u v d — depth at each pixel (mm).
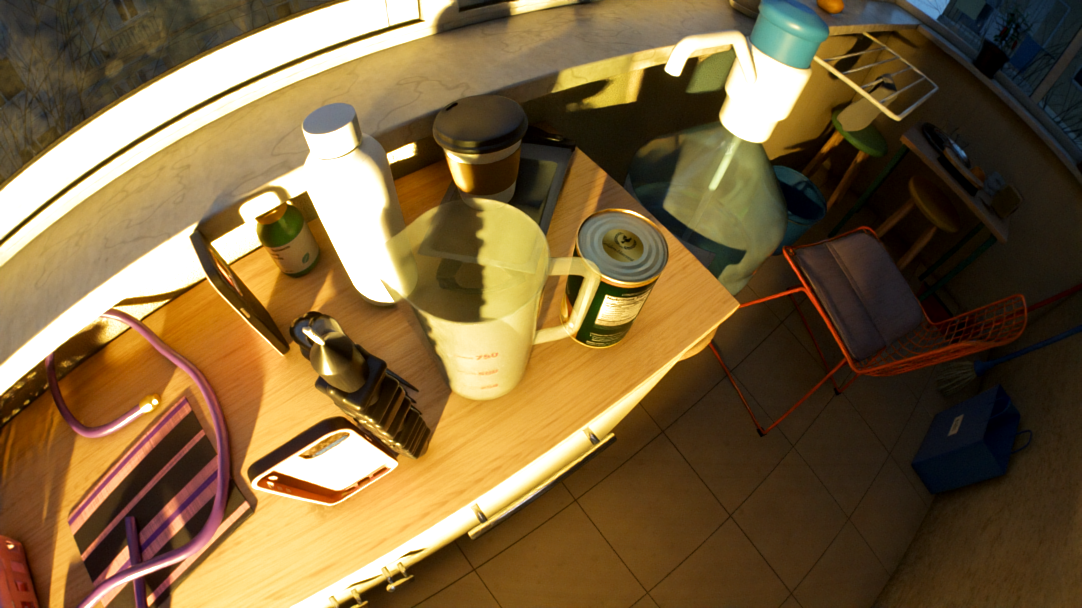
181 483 326
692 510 1084
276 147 351
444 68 425
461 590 953
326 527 329
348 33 412
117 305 374
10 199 244
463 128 352
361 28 416
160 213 307
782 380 1297
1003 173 1093
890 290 927
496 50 452
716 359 1324
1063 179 843
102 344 387
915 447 1179
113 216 304
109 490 306
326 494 328
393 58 436
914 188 1236
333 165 280
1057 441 655
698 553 1022
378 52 445
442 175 545
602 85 633
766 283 1493
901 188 1595
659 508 1085
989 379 1266
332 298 444
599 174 563
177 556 278
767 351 1348
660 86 721
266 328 354
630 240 349
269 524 323
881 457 1163
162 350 382
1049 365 894
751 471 1143
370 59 436
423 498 351
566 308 414
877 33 1143
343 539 325
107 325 378
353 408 198
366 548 324
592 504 1086
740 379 1292
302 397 386
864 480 1124
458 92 400
